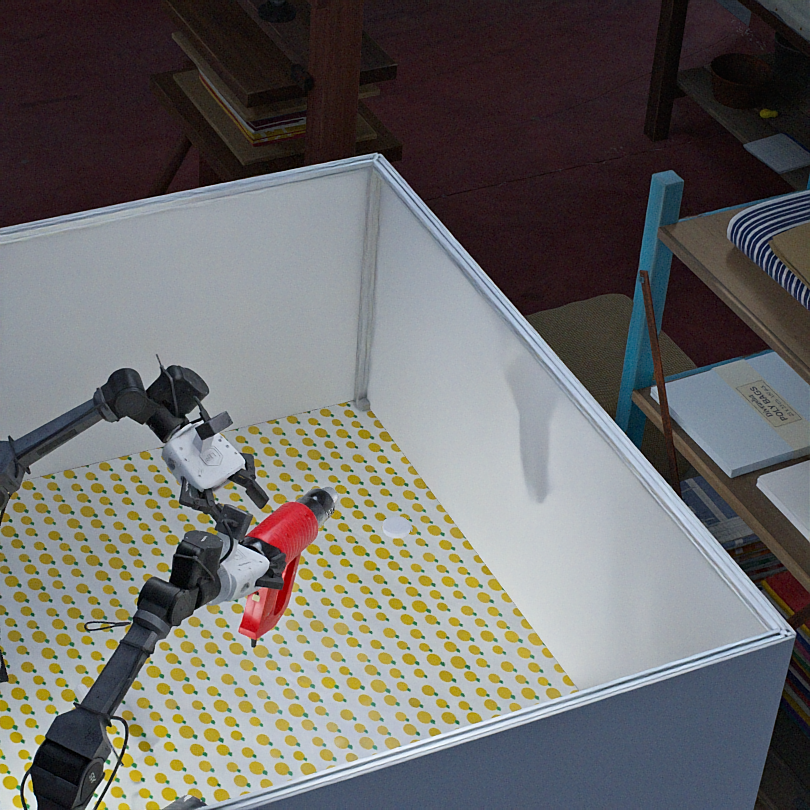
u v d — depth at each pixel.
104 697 3.085
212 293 4.113
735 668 3.100
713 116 6.817
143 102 7.077
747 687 3.141
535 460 3.772
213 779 3.609
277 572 3.351
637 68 7.436
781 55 6.960
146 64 7.273
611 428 3.479
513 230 6.602
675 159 6.980
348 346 4.338
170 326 4.115
